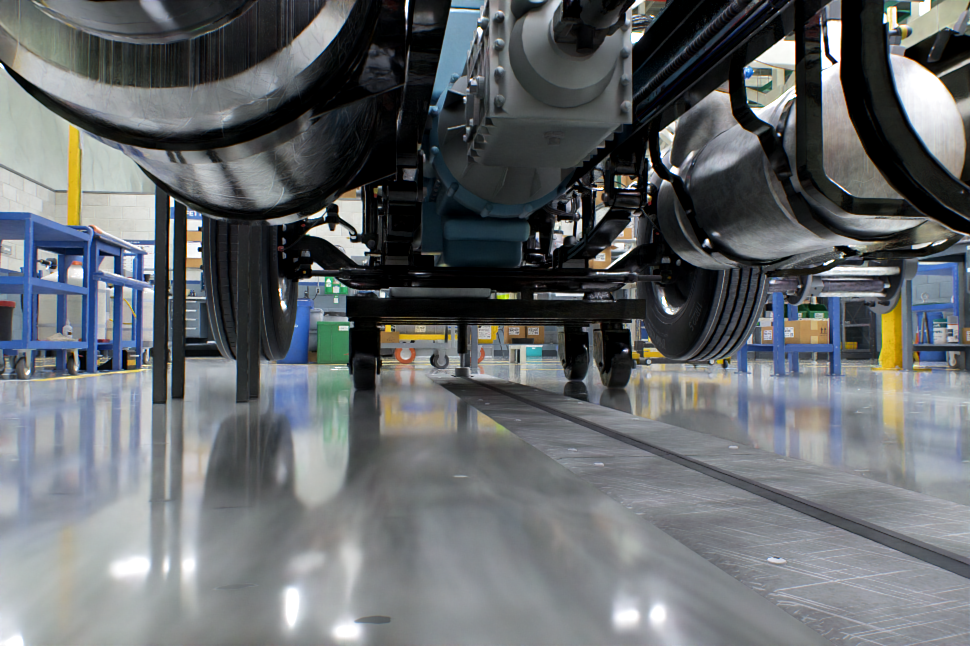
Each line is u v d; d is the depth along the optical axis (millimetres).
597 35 1823
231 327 2976
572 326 3934
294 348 7266
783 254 2377
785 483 1001
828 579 590
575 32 1828
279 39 1026
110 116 1036
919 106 1887
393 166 1856
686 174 2583
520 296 3453
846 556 654
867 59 1434
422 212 3534
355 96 1211
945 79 2098
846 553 664
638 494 925
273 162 1370
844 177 1866
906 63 1911
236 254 2837
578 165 2542
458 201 2961
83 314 4653
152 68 1002
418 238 4214
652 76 2531
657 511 830
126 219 11945
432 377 4272
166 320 2413
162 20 519
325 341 7289
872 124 1506
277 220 1811
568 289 3497
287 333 3330
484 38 2091
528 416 1938
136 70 999
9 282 3875
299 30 1031
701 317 3251
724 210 2338
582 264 3473
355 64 1199
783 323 4678
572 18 1707
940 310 6515
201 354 12031
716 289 3140
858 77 1505
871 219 1886
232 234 2832
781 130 1963
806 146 1647
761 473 1079
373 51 1218
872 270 4004
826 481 1016
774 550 673
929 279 9688
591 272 3474
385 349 11816
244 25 1020
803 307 8038
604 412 2058
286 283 3584
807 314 8043
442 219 3473
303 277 3140
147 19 515
